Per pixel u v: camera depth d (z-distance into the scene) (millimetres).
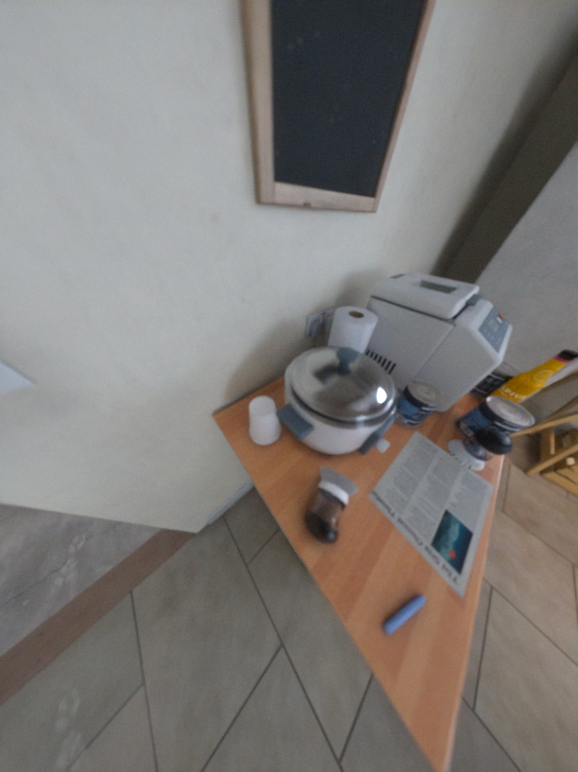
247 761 574
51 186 177
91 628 740
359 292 707
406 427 496
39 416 266
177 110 201
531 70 654
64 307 225
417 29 310
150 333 303
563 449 1092
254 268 363
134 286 257
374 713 638
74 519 988
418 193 604
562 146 964
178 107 200
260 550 931
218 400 506
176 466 543
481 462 410
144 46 170
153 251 251
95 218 204
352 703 650
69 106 162
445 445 461
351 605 266
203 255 293
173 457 512
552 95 924
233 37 199
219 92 213
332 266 517
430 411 441
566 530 1048
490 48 462
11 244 179
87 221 201
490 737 617
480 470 419
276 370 619
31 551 892
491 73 518
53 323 226
